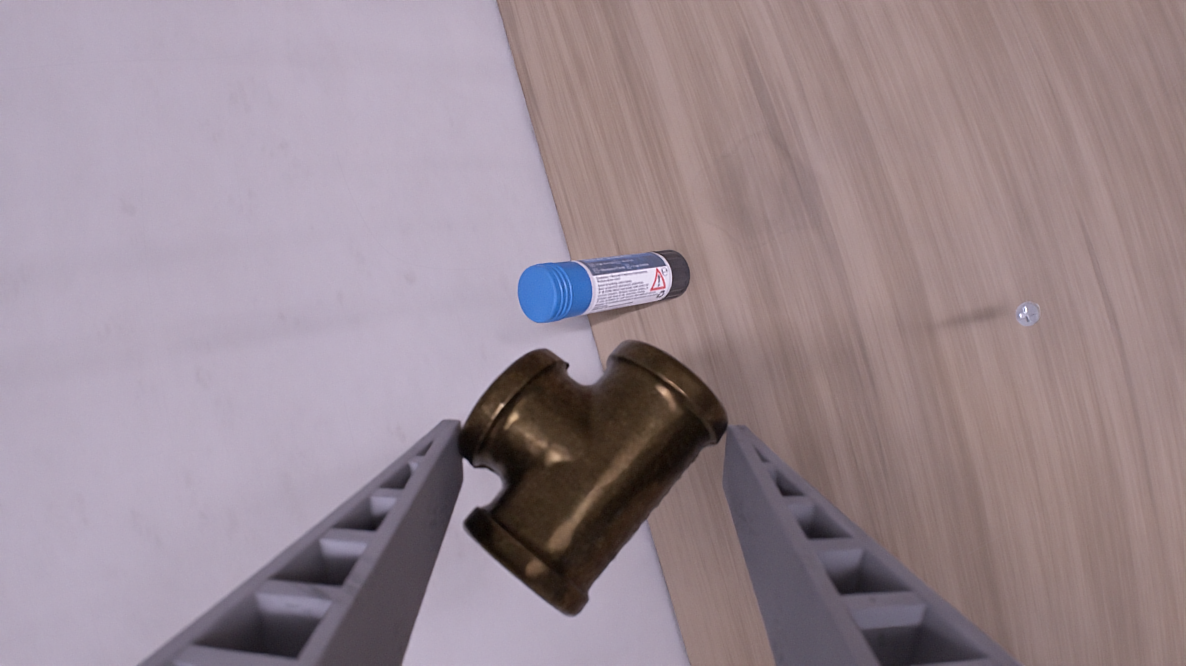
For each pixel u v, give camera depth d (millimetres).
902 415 295
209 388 267
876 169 287
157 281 262
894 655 80
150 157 269
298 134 323
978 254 263
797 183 314
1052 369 248
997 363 263
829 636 76
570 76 400
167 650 63
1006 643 270
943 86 261
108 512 227
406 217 356
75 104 249
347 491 298
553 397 135
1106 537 238
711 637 389
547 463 131
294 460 285
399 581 96
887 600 79
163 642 227
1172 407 217
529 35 418
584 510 126
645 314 388
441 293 360
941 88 262
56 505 214
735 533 367
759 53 316
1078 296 237
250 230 296
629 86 371
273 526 271
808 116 305
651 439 132
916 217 278
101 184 252
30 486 209
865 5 277
